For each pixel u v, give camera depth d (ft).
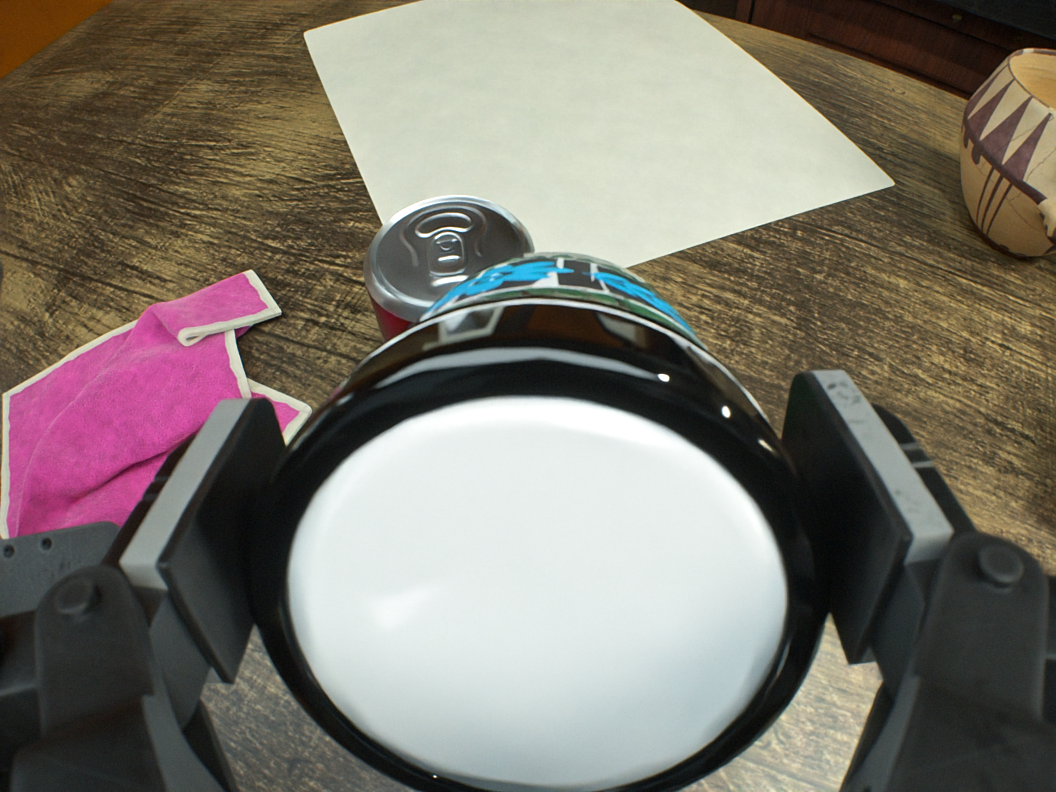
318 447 0.242
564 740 0.286
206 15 1.935
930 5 2.039
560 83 1.528
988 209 1.121
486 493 0.246
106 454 0.956
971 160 1.101
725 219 1.261
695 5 5.001
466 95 1.513
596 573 0.254
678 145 1.387
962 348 1.088
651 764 0.289
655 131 1.415
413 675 0.279
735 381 0.282
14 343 1.180
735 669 0.267
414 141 1.421
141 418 0.998
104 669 0.171
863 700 0.792
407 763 0.300
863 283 1.172
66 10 3.272
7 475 0.995
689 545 0.248
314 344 1.134
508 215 0.864
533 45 1.637
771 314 1.136
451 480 0.245
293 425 1.036
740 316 1.135
